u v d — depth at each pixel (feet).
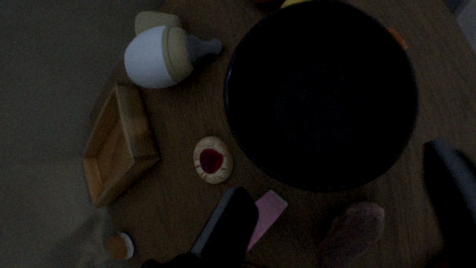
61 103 1.425
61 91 1.444
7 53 0.780
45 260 0.809
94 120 1.490
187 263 0.180
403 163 0.426
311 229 0.577
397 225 0.432
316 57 0.495
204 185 0.793
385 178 0.456
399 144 0.242
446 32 0.291
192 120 0.805
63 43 1.511
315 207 0.569
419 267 0.372
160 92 0.913
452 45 0.289
